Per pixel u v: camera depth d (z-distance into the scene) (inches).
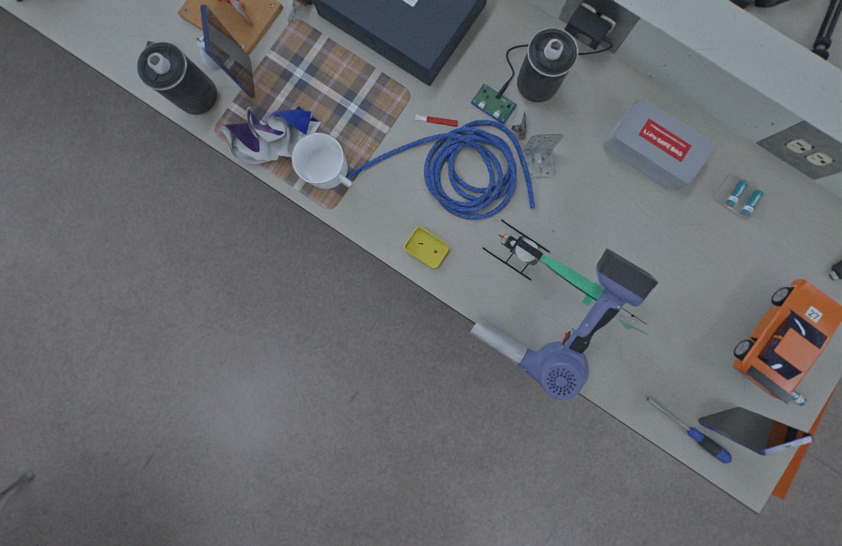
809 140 30.45
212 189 64.17
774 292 33.12
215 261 63.49
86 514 61.31
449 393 62.15
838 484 61.14
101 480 61.60
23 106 65.10
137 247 63.67
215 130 34.02
